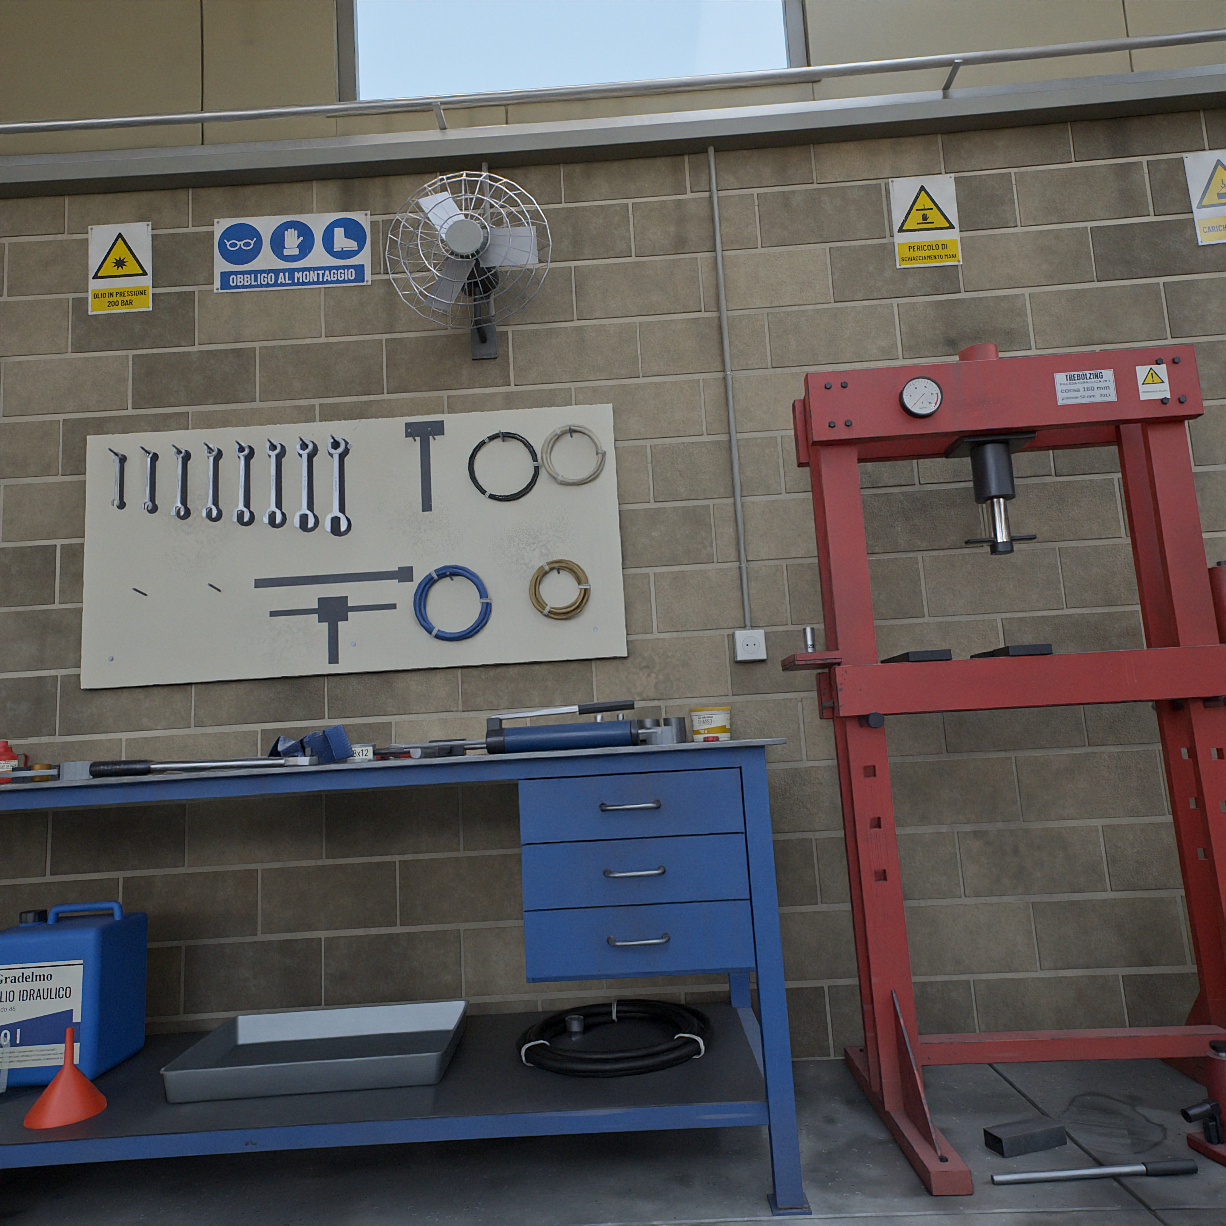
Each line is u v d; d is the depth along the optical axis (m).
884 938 2.134
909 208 2.897
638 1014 2.367
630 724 1.926
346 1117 1.853
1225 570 2.270
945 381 2.284
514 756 1.857
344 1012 2.387
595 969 1.832
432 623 2.726
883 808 2.177
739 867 1.853
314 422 2.830
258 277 2.937
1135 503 2.380
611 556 2.737
